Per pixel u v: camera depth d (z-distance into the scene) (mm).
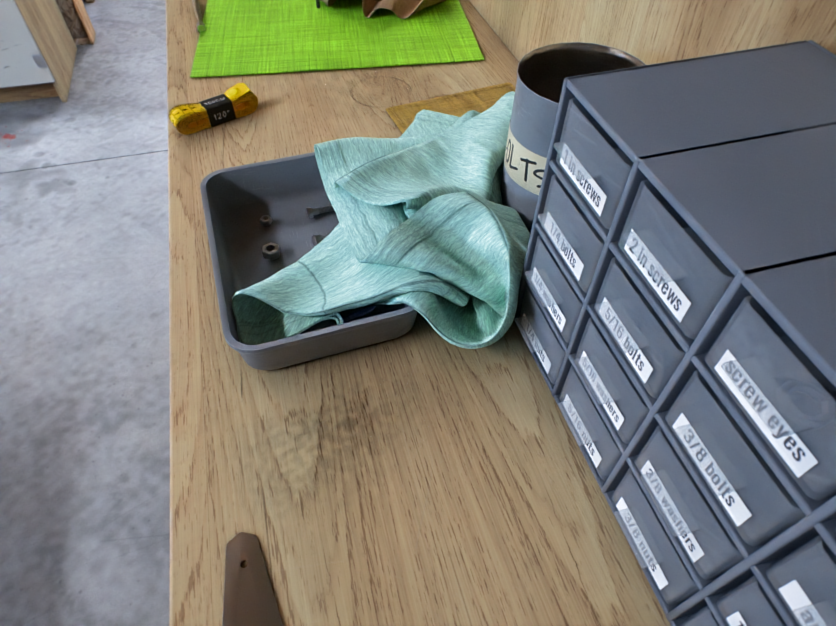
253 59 734
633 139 269
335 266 462
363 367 431
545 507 361
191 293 479
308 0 850
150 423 1424
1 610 1157
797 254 219
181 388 419
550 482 372
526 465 379
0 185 2036
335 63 728
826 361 187
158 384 1498
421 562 340
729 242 224
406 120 645
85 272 1761
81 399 1470
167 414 1440
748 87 299
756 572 240
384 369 429
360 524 355
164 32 2808
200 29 782
